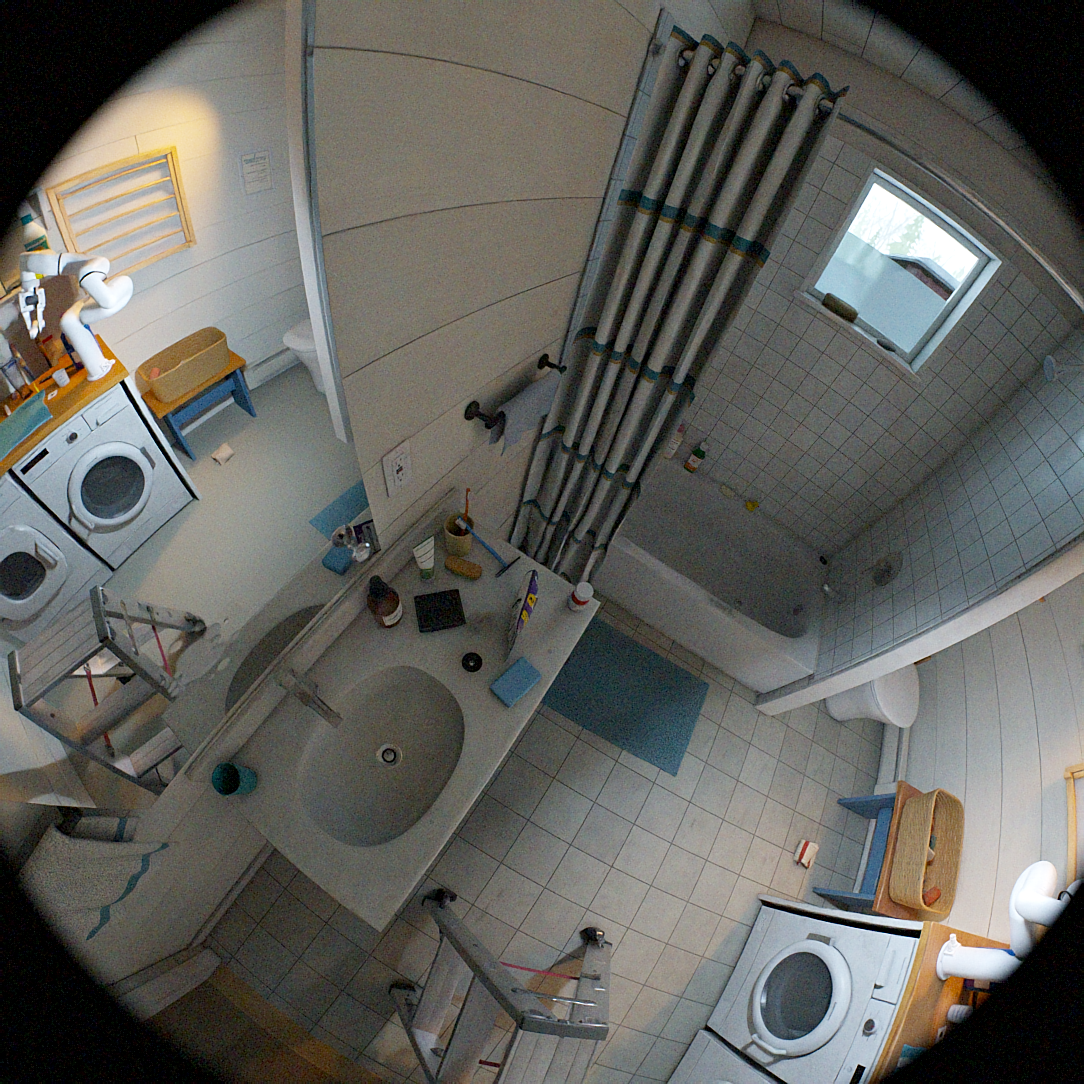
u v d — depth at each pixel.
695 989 1.024
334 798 0.733
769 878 1.335
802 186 0.493
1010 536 0.754
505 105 0.358
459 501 1.040
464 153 0.379
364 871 0.580
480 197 0.461
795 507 1.824
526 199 0.544
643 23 0.365
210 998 0.640
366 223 0.350
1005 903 0.592
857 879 1.332
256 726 0.662
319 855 0.574
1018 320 0.713
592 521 1.564
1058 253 0.480
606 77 0.432
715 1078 0.643
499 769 1.456
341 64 0.185
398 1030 0.788
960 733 1.316
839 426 1.433
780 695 1.652
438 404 0.730
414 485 0.830
